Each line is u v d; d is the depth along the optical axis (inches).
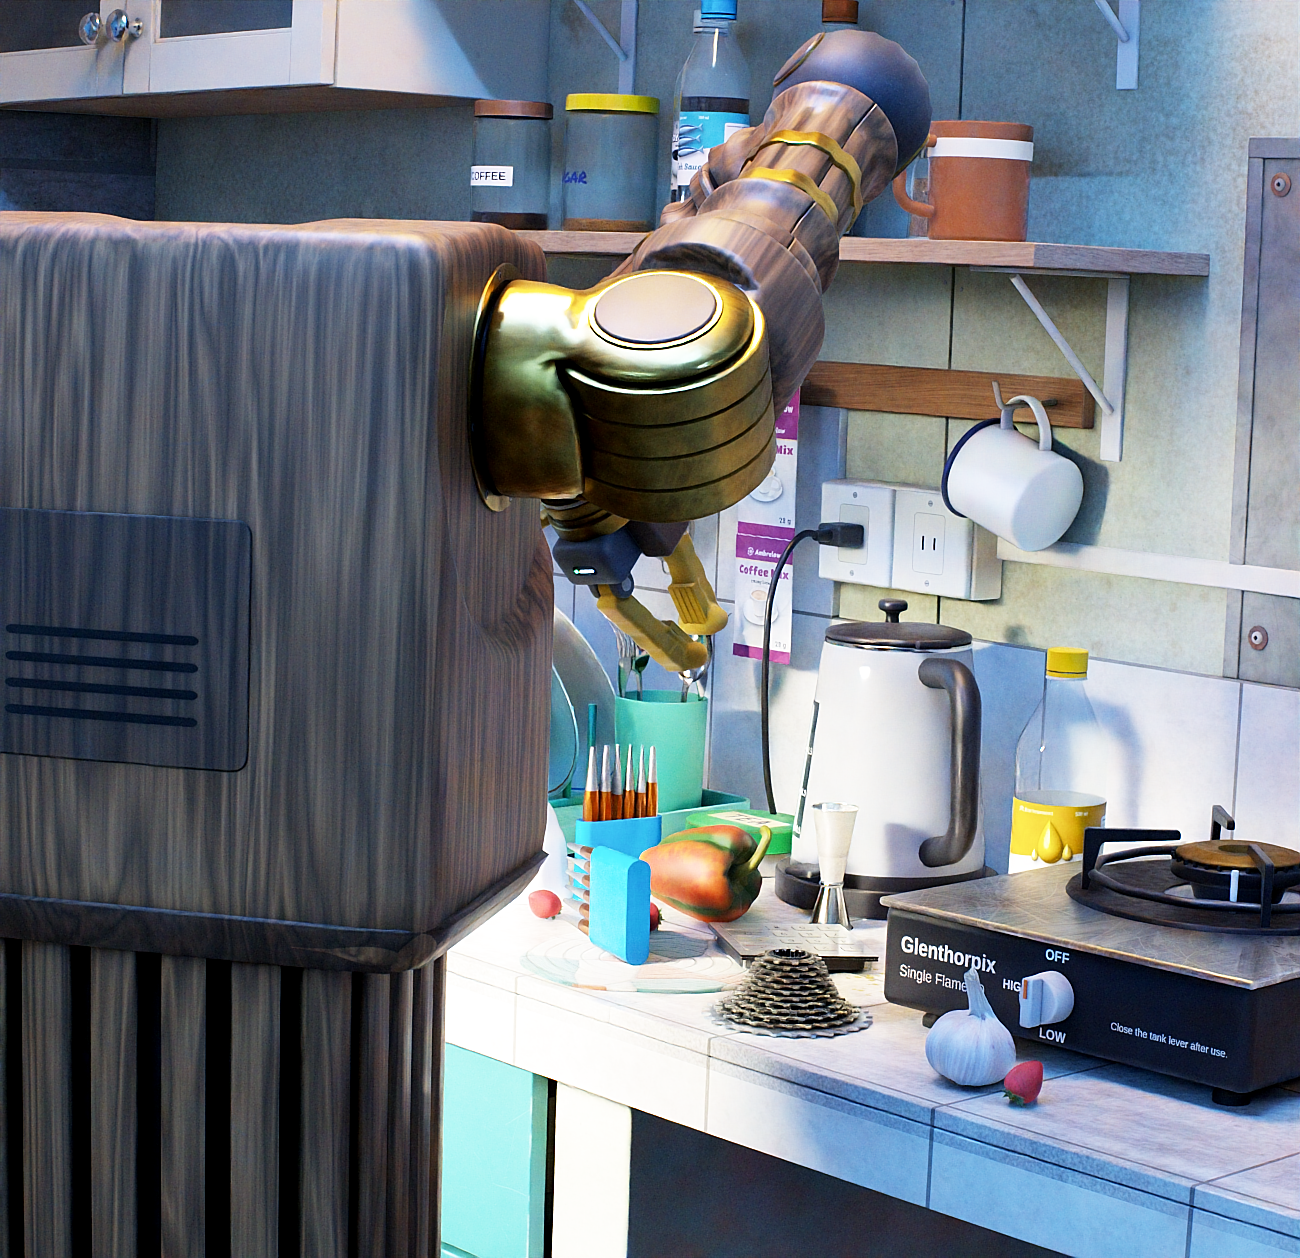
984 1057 70.50
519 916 88.72
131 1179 56.26
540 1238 82.27
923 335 98.76
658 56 107.97
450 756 54.65
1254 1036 68.98
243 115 128.26
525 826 60.41
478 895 57.37
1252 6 87.97
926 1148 69.68
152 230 54.02
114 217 59.52
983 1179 68.34
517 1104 81.99
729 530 105.58
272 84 107.93
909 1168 70.12
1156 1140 67.19
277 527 53.74
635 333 55.63
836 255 61.32
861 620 101.35
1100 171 92.75
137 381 54.04
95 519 54.37
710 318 55.88
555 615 104.83
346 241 53.19
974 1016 71.37
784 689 103.83
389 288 52.91
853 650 90.90
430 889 54.26
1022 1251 91.63
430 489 53.34
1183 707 90.68
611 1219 80.29
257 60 108.61
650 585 108.86
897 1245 87.56
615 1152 80.03
